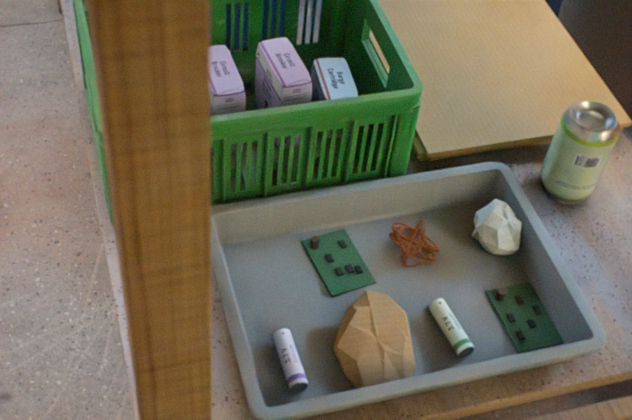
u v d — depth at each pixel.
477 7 1.264
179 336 0.575
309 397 0.885
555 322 0.963
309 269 0.987
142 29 0.396
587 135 0.998
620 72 1.400
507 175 1.042
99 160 1.040
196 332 0.577
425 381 0.857
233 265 0.983
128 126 0.435
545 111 1.133
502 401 0.904
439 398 0.898
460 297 0.977
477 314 0.964
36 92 1.435
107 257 0.981
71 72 1.472
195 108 0.438
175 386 0.618
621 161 1.136
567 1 1.422
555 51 1.213
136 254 0.505
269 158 0.983
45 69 1.472
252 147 1.105
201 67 0.420
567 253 1.032
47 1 1.586
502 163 1.118
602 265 1.024
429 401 0.895
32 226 1.260
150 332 0.564
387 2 1.257
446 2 1.267
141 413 0.636
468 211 1.058
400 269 0.996
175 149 0.454
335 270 0.985
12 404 1.083
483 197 1.071
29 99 1.424
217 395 0.883
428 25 1.230
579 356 0.942
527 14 1.262
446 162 1.112
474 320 0.958
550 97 1.151
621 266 1.025
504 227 0.993
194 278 0.536
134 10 0.387
